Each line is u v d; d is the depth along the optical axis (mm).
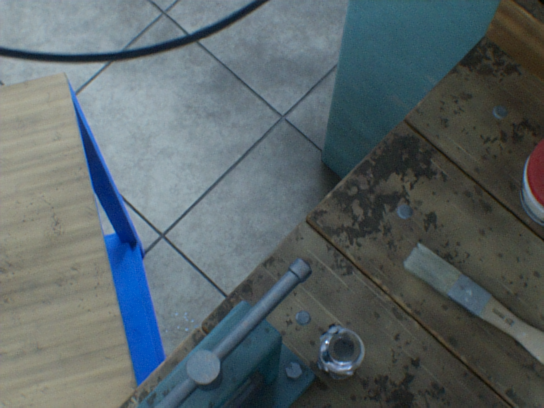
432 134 1045
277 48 2008
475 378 969
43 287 1057
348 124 1680
